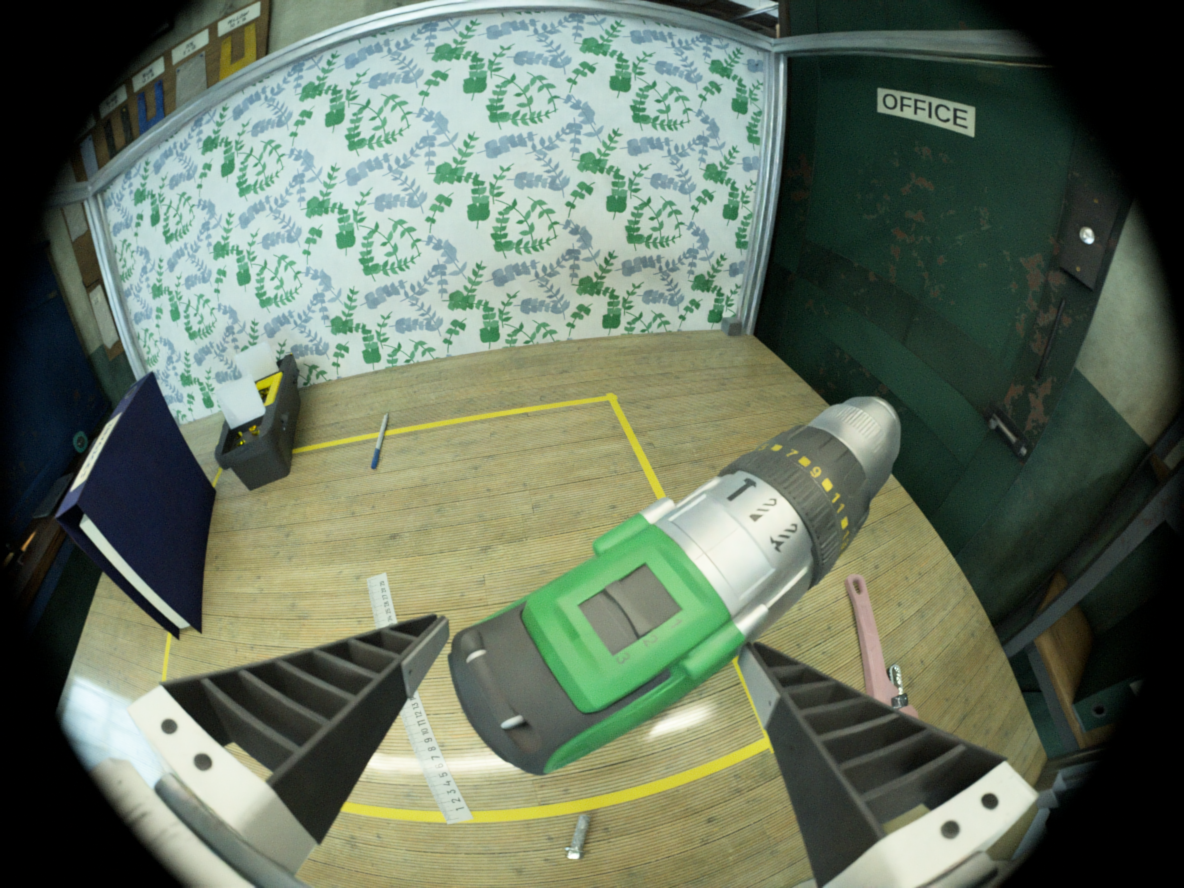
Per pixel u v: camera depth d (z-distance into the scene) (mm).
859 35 224
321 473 546
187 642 268
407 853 173
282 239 522
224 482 510
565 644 90
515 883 168
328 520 478
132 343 409
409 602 401
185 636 273
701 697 330
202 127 238
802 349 967
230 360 624
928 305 533
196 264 442
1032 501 474
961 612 344
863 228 636
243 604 349
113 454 188
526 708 83
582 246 736
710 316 918
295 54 236
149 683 178
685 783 259
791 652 358
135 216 248
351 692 70
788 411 693
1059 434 377
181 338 519
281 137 375
